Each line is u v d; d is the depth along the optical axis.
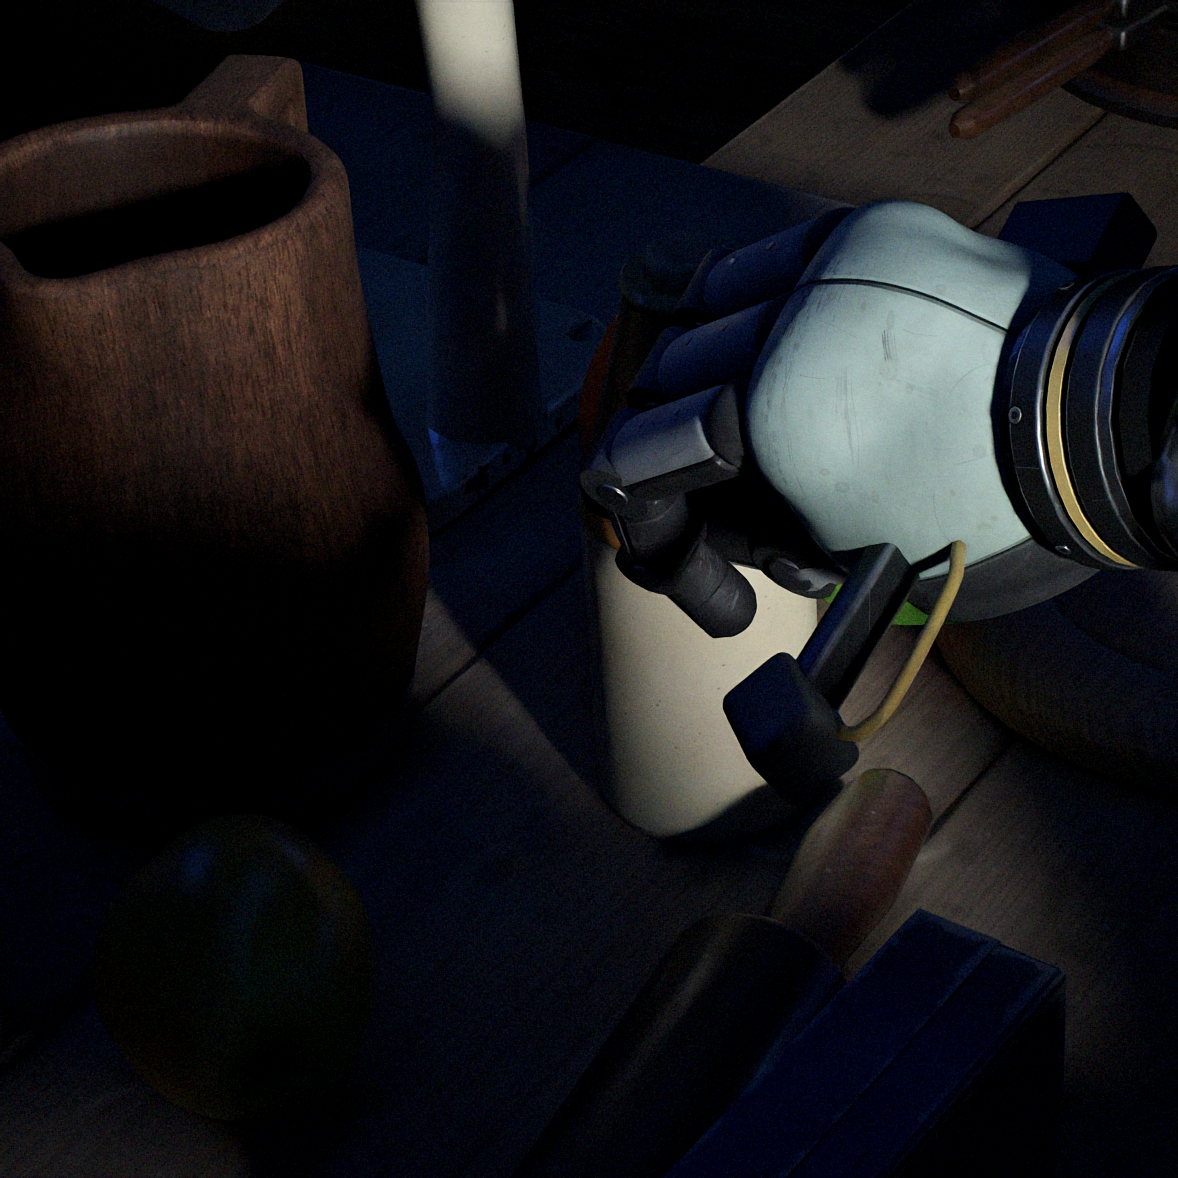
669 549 0.762
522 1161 0.755
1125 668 0.931
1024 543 0.681
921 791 0.871
